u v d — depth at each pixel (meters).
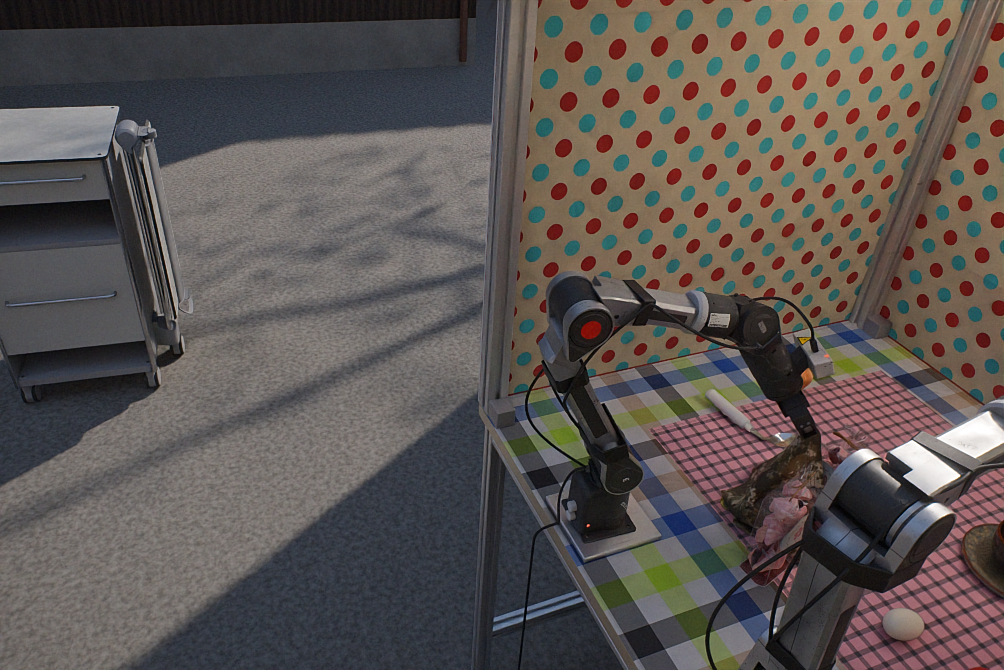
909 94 1.466
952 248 1.552
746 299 1.066
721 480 1.339
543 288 1.380
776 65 1.311
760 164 1.418
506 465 1.422
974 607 1.157
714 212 1.439
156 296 2.975
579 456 1.369
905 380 1.606
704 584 1.162
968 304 1.542
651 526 1.235
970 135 1.477
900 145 1.532
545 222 1.303
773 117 1.370
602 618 1.123
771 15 1.253
